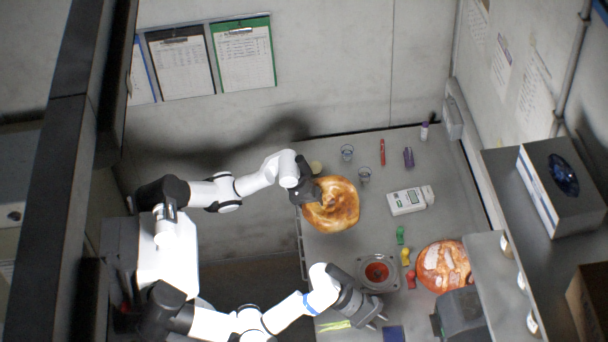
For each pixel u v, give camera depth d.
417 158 2.743
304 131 2.895
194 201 2.236
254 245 3.451
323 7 2.439
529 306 1.684
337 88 2.738
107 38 0.881
